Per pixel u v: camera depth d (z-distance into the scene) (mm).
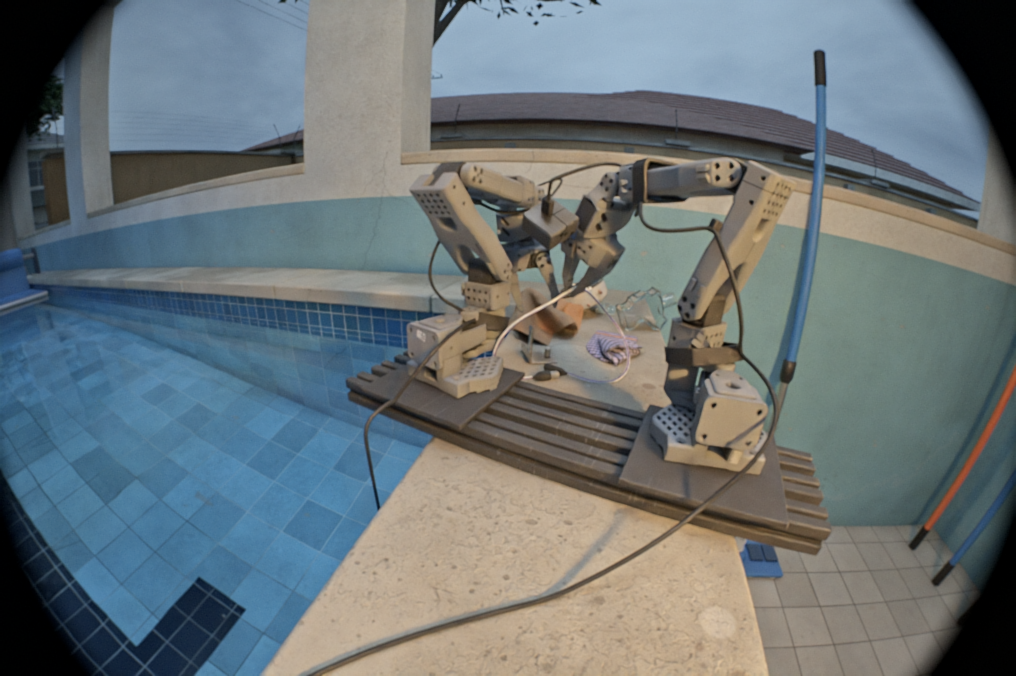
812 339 1000
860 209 829
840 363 996
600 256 425
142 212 1486
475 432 357
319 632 184
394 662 174
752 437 262
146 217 1489
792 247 930
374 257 1257
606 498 309
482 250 388
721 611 202
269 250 1354
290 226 1293
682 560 246
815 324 982
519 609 214
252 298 1137
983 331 788
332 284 1065
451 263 1200
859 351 965
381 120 1080
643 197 329
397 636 190
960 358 848
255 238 1352
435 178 348
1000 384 808
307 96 1097
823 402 1053
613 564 225
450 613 209
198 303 1222
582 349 640
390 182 1149
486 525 282
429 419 383
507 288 444
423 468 343
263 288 1085
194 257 1479
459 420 356
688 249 1015
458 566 244
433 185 342
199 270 1386
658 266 1053
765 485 266
